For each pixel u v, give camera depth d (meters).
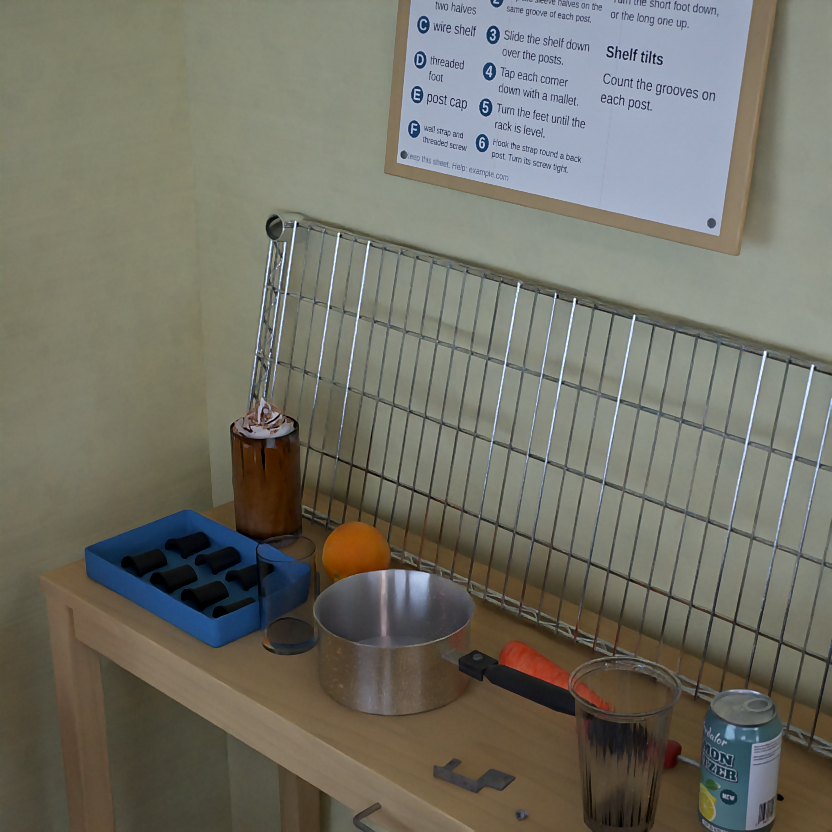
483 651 1.709
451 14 1.688
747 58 1.449
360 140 1.889
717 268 1.575
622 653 1.681
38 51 1.931
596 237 1.673
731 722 1.359
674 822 1.434
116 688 2.274
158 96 2.067
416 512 1.996
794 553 1.510
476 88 1.677
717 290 1.582
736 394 1.599
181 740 2.389
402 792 1.485
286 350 2.095
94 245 2.057
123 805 2.341
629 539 1.754
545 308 1.751
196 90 2.083
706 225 1.502
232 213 2.099
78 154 2.006
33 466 2.079
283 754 1.632
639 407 1.619
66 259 2.033
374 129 1.867
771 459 1.590
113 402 2.142
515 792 1.477
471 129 1.690
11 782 2.186
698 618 1.713
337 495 2.100
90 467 2.143
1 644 2.116
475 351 1.846
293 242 1.960
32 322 2.022
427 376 1.915
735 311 1.574
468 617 1.647
